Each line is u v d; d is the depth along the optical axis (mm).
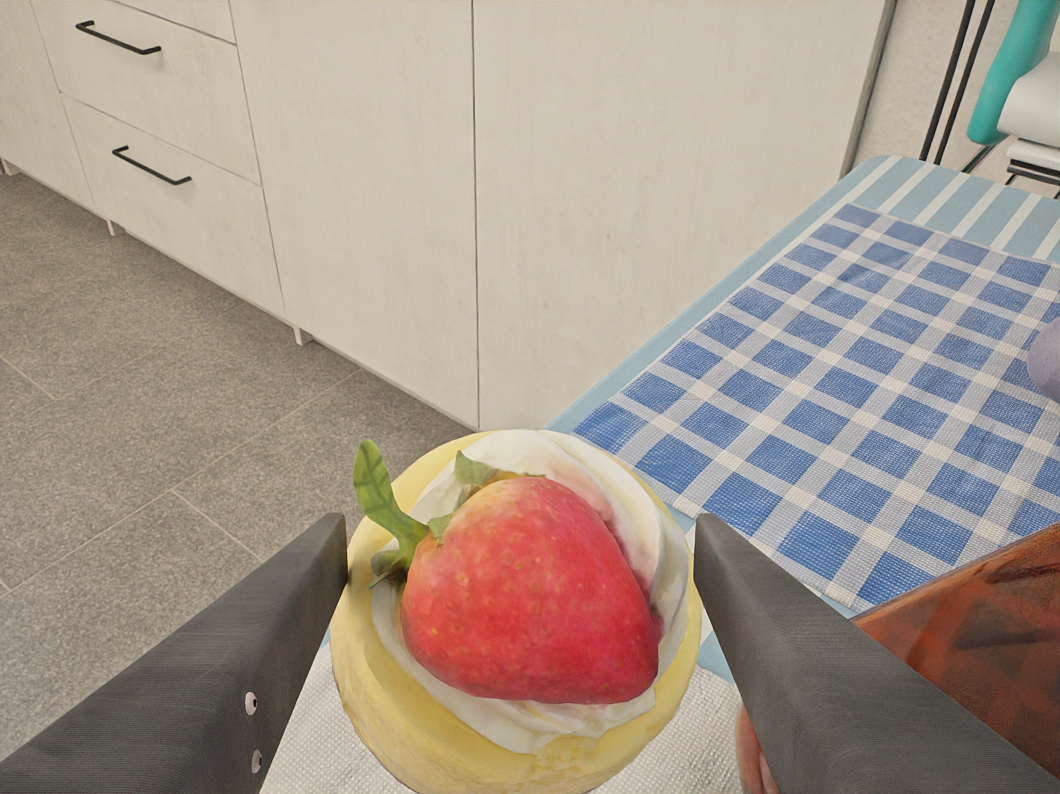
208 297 1995
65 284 2022
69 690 1231
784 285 498
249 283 1830
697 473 380
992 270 517
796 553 349
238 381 1765
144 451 1604
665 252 1109
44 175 2230
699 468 382
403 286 1495
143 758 95
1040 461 393
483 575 146
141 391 1734
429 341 1525
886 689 109
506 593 145
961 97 805
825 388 430
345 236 1531
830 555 348
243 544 1442
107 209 2092
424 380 1594
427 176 1321
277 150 1534
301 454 1607
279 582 139
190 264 1958
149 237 2022
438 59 1192
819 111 898
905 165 635
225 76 1524
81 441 1620
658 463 383
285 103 1454
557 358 1336
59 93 1956
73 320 1914
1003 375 441
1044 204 592
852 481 380
